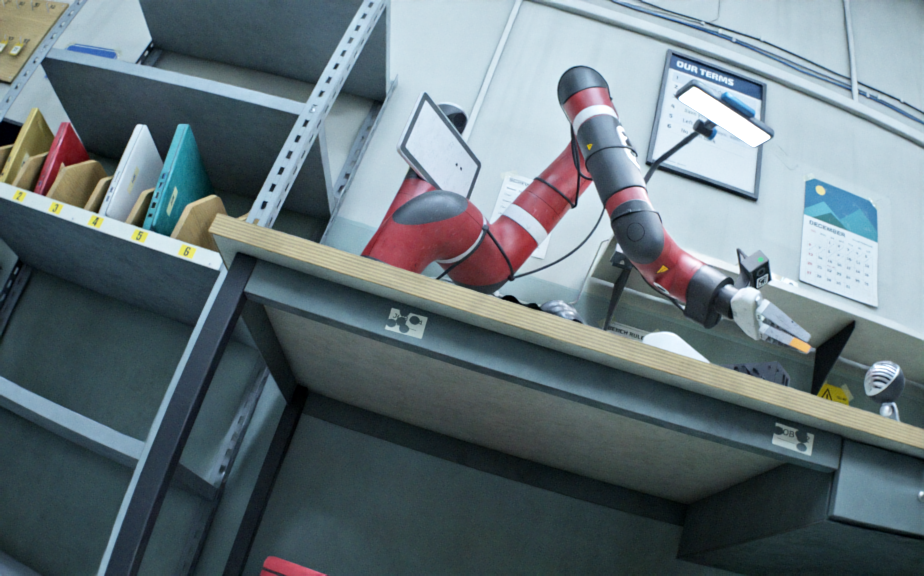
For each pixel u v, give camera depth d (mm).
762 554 1181
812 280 1789
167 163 1319
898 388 1034
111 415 1514
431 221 1395
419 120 1483
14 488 1417
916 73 2190
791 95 2053
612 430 1170
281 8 1651
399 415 1478
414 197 1426
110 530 1411
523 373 924
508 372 923
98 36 1950
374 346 1138
